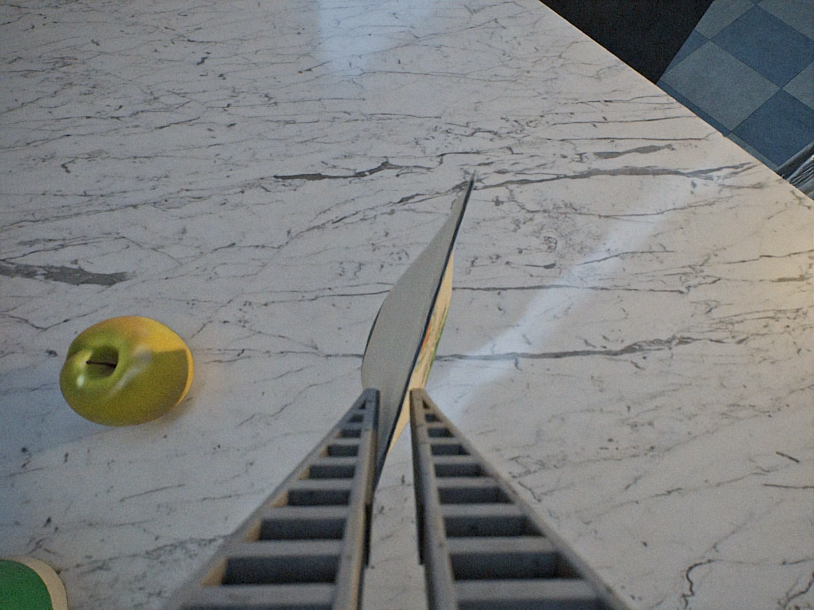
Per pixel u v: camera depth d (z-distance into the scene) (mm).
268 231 390
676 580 297
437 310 163
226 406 334
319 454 102
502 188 412
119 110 437
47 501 307
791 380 350
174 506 308
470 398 339
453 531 80
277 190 406
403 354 147
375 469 112
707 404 341
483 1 506
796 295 377
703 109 1418
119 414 269
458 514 80
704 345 359
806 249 394
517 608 62
